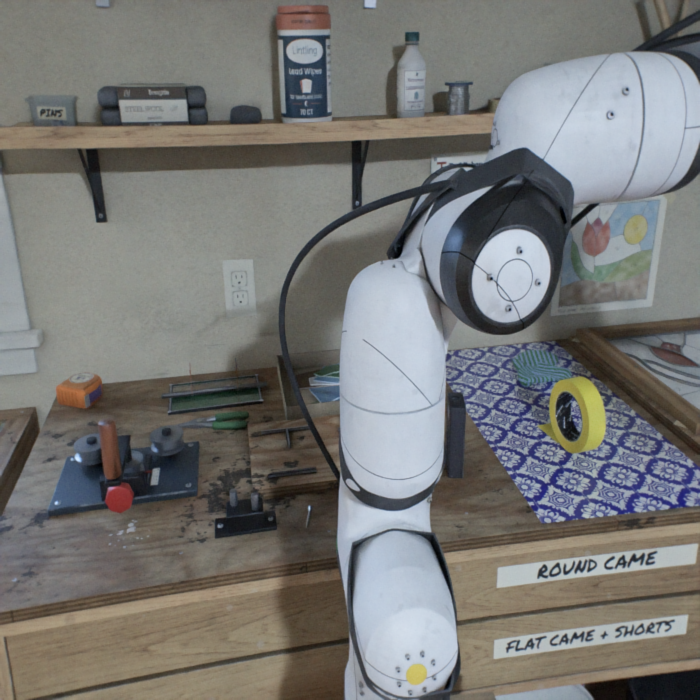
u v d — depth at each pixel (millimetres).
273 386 1593
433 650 673
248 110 1365
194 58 1456
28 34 1396
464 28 1535
